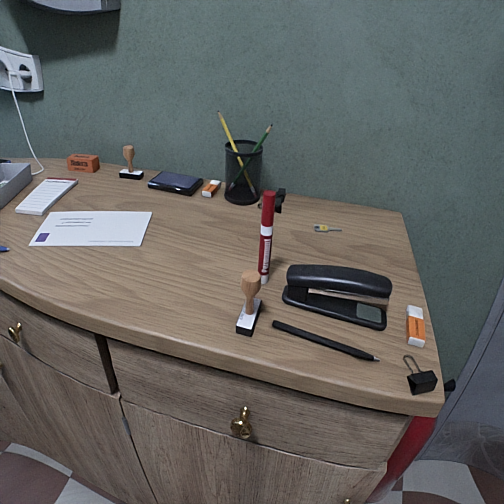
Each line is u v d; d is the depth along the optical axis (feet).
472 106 1.843
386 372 1.263
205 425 1.669
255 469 1.768
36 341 1.776
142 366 1.561
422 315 1.462
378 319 1.442
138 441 1.972
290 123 2.247
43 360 1.861
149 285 1.576
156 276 1.630
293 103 2.181
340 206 2.340
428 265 2.480
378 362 1.299
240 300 1.530
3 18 2.332
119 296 1.505
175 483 2.160
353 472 1.577
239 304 1.510
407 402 1.185
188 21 2.070
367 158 2.230
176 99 2.357
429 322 1.484
